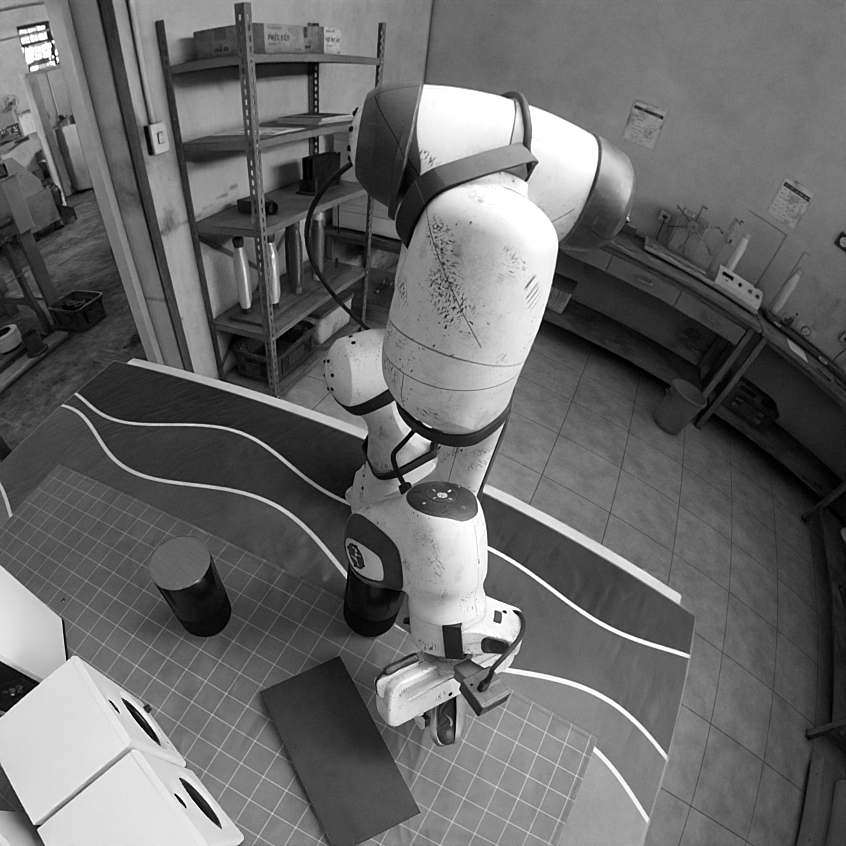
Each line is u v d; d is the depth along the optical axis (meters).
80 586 0.785
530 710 0.707
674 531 1.900
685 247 1.536
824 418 1.796
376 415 0.545
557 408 2.181
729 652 1.673
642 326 2.291
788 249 1.144
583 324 2.282
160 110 0.781
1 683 0.582
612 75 0.885
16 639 0.568
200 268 1.458
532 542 0.822
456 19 0.919
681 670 0.732
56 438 0.933
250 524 0.829
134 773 0.454
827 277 1.083
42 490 0.873
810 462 1.992
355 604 0.647
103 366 2.317
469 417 0.303
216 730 0.696
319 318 1.979
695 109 0.803
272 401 0.958
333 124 1.050
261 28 0.539
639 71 0.780
